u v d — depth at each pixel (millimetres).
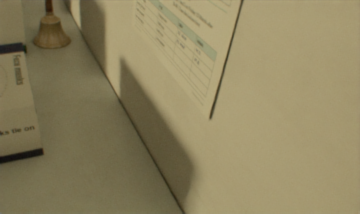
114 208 365
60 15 814
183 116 329
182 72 309
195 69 285
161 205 377
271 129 211
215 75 257
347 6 143
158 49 353
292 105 190
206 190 312
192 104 306
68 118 484
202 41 266
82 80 576
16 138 380
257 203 240
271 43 196
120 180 399
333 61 158
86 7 653
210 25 251
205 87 274
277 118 204
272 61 198
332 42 157
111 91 560
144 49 396
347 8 144
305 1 167
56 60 622
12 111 356
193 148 322
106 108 517
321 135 174
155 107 398
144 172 415
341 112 160
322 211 182
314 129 178
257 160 230
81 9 703
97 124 481
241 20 218
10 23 577
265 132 217
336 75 158
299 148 191
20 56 451
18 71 418
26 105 362
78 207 359
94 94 545
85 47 684
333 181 171
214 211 305
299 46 177
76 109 504
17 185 370
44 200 359
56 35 659
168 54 331
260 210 238
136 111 473
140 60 416
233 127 250
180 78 315
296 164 196
